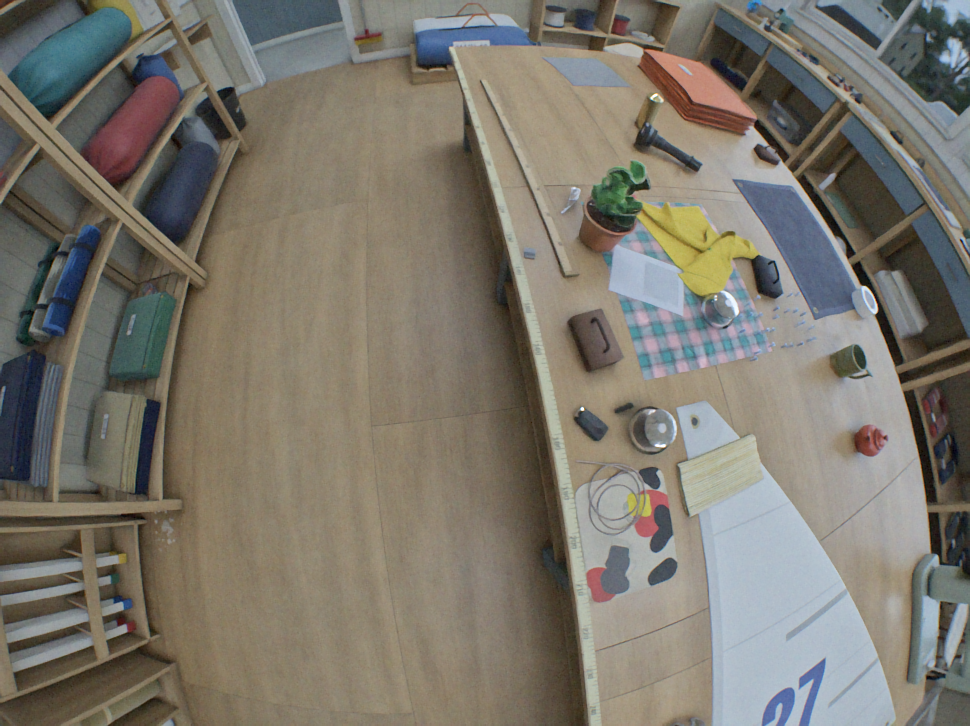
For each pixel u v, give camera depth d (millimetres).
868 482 514
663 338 680
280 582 986
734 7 1689
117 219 873
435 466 1167
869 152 1030
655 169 894
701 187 875
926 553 380
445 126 1882
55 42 390
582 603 490
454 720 790
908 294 1069
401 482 1145
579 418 606
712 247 743
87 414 968
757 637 416
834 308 717
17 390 492
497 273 1460
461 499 1124
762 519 520
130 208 927
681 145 960
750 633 423
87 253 766
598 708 398
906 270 1188
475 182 1675
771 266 723
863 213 1463
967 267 578
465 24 1784
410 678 863
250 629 898
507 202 820
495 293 1423
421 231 1550
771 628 418
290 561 1020
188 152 1366
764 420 603
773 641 404
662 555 513
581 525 544
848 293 742
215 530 1043
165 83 1013
